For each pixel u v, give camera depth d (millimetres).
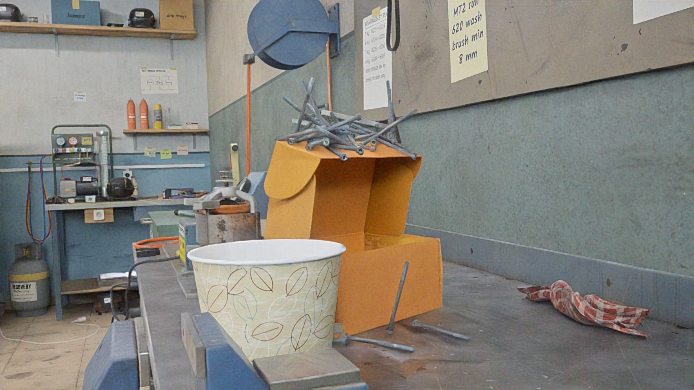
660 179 895
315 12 2096
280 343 650
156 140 5183
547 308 958
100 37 4992
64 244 4921
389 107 979
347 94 2097
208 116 5309
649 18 880
